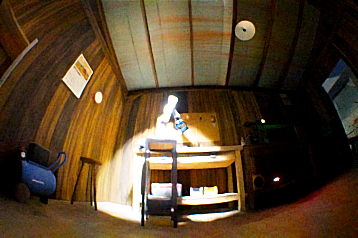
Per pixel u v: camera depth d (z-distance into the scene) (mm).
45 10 450
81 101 1507
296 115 2438
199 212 1577
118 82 2616
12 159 423
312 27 1246
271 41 1949
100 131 1992
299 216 467
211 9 1674
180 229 814
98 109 1942
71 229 400
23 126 590
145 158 1119
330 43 973
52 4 491
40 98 794
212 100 2790
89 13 1172
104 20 1668
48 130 927
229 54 2349
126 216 1109
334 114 1398
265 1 1280
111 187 2058
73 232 378
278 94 2768
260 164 2043
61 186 1002
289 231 351
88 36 1389
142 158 1720
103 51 1891
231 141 2319
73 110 1347
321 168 1697
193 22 1918
